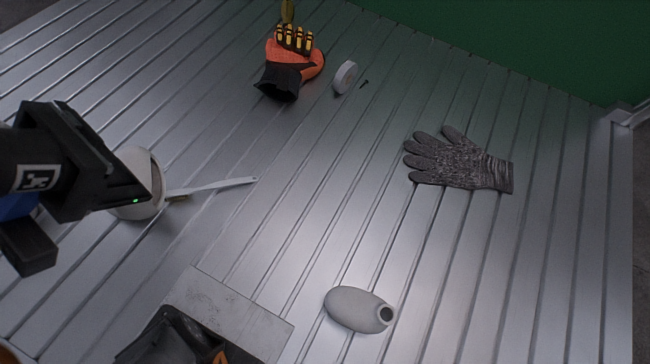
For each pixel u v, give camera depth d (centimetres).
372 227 56.7
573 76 76.0
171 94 66.5
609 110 76.0
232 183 56.1
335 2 87.8
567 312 53.0
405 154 65.3
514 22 72.8
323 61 72.1
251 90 69.3
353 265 53.1
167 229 52.8
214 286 47.5
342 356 47.5
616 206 64.5
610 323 52.9
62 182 26.9
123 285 48.0
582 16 65.8
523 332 50.7
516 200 62.7
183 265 50.3
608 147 72.1
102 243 50.6
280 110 67.9
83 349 43.6
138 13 77.4
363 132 66.9
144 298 47.4
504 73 80.8
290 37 67.2
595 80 74.3
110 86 65.8
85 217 52.3
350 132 66.5
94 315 45.7
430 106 72.5
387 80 75.3
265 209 56.3
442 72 78.5
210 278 48.0
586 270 57.0
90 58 69.1
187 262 50.6
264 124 65.2
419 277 53.3
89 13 75.6
